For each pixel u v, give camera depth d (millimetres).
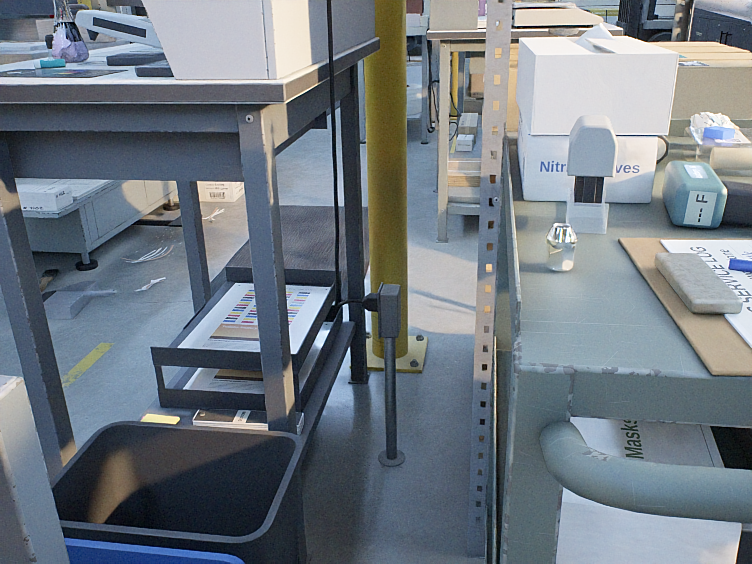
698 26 6298
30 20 2620
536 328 452
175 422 1515
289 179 4278
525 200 720
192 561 927
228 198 3844
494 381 995
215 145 1141
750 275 510
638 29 9183
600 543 526
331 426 1856
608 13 10162
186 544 973
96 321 2482
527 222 653
